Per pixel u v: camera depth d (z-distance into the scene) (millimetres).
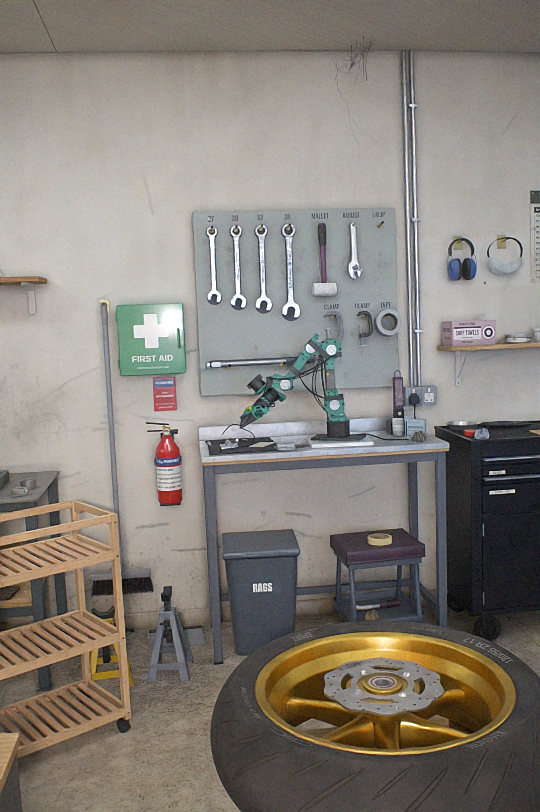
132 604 3505
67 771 2379
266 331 3408
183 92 3294
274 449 3094
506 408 3606
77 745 2531
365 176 3419
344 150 3397
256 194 3374
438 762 1110
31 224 3282
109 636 2547
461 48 3367
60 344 3348
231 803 2190
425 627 1605
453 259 3444
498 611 3162
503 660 1438
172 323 3263
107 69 3249
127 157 3297
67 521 3432
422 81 3402
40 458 3390
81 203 3296
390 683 1375
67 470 3409
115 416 3408
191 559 3514
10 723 2527
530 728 1195
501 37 3243
